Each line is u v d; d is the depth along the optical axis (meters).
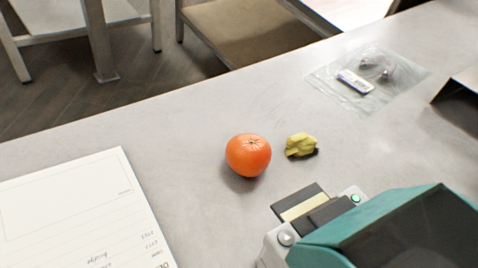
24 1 1.826
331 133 0.573
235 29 1.976
